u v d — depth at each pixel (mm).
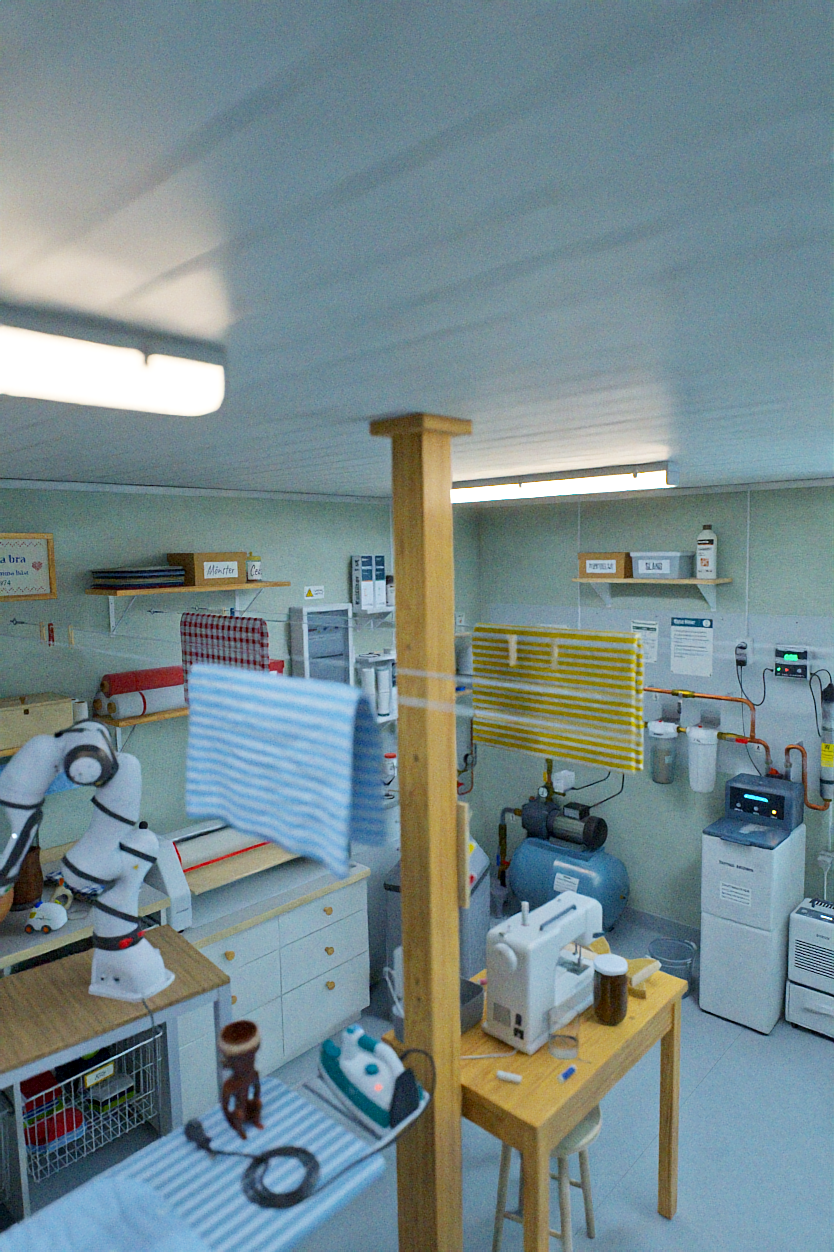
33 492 2775
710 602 3683
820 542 3372
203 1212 1342
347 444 2041
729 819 3399
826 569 3364
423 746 1699
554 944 2009
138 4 393
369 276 796
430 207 638
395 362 1162
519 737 2124
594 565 3915
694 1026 3263
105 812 1946
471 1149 2613
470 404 1510
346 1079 1674
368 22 416
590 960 2269
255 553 3484
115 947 2019
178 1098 2408
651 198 628
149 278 789
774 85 473
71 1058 1817
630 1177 2479
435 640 1691
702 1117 2736
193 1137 1491
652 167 576
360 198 619
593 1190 2432
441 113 500
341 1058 1666
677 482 2627
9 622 2737
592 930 2180
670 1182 2303
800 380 1338
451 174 582
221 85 464
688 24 419
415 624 1687
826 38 429
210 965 2141
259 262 752
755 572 3571
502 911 4280
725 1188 2426
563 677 2013
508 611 4529
